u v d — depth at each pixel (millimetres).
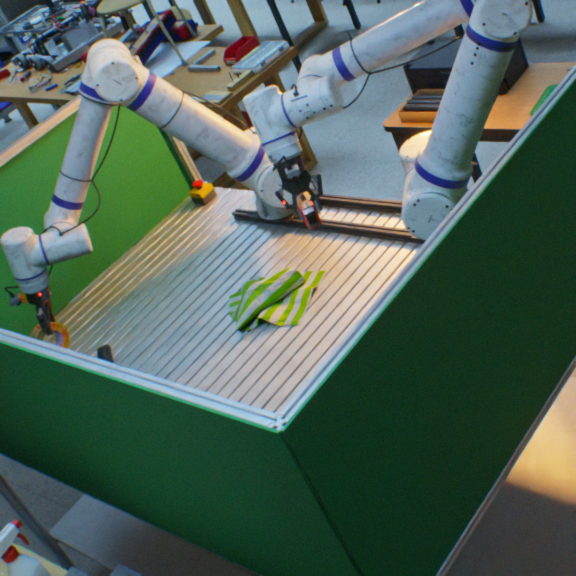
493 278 2046
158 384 1839
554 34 5905
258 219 3445
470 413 2026
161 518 2313
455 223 1924
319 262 3101
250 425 1645
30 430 2494
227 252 3356
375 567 1825
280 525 1871
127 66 2791
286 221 3314
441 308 1911
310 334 2804
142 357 3007
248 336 2903
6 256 2966
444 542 1996
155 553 3194
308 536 1821
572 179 2267
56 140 3355
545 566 2649
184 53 5659
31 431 2495
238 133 3041
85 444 2287
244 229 3447
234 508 1963
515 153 2067
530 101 3732
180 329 3062
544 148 2157
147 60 5792
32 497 4019
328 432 1687
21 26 7600
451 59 3965
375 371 1771
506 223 2065
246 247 3339
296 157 2599
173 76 5407
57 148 3361
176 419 1831
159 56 5775
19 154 3254
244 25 6794
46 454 2555
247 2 8612
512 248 2093
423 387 1890
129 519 3369
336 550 1783
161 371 2911
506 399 2131
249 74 4970
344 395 1710
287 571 2022
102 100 2966
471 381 2018
